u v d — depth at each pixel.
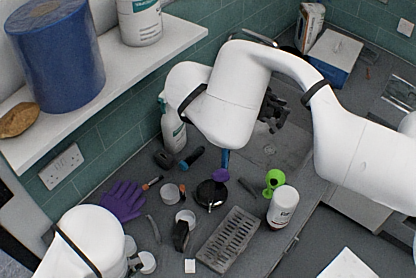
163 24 0.771
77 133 0.853
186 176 1.077
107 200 0.989
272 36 1.599
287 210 0.809
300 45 1.515
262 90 0.402
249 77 0.384
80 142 0.880
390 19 1.484
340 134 0.326
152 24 0.671
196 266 0.875
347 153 0.320
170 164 1.059
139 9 0.627
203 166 1.104
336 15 1.708
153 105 1.090
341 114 0.340
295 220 0.970
